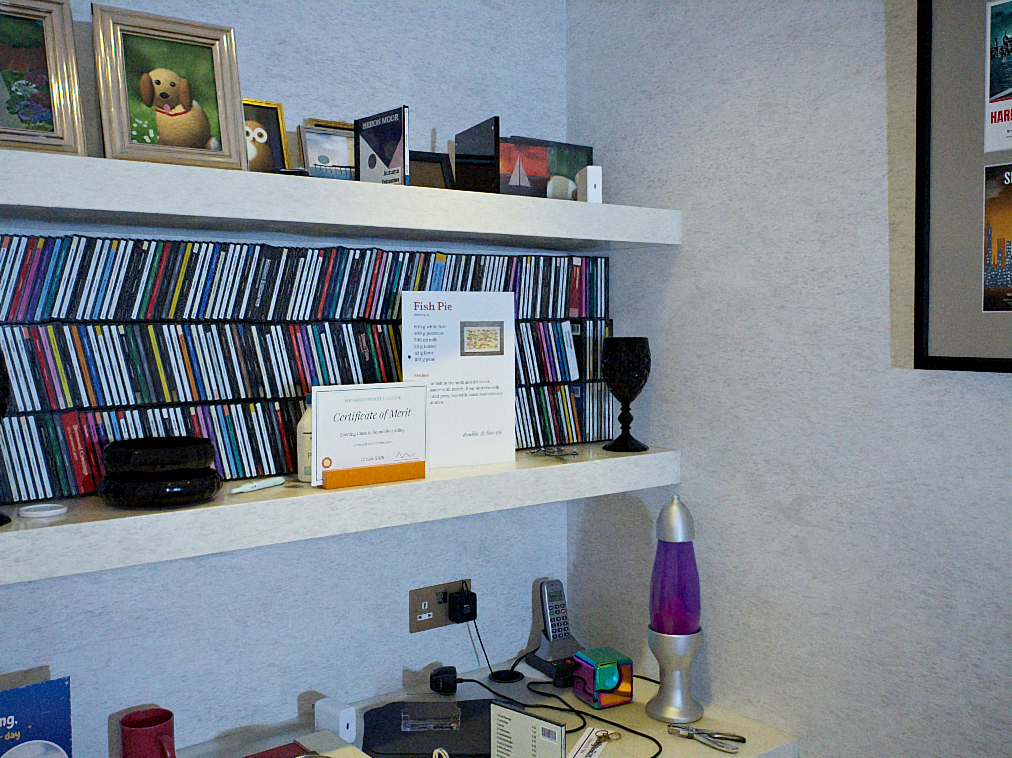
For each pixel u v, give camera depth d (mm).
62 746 1414
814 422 1641
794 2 1640
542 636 2040
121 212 1258
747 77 1722
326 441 1472
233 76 1434
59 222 1382
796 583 1682
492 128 1626
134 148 1332
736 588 1787
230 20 1656
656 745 1659
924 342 1455
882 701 1560
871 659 1573
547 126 2077
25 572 1192
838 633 1620
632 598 2003
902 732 1535
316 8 1749
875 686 1569
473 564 2010
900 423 1517
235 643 1709
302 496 1409
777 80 1673
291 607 1770
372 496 1478
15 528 1198
